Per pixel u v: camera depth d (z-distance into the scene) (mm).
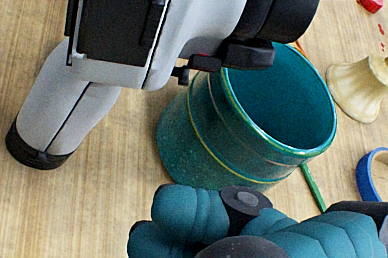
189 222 119
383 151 614
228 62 297
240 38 280
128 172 455
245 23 265
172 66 276
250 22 265
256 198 125
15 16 470
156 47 256
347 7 762
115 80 274
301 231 87
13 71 444
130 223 434
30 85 446
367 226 88
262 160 411
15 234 384
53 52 343
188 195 121
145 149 474
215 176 436
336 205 101
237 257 77
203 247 130
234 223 121
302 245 81
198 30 267
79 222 413
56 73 331
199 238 122
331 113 447
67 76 328
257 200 124
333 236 84
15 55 452
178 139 445
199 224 120
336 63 667
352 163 605
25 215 394
